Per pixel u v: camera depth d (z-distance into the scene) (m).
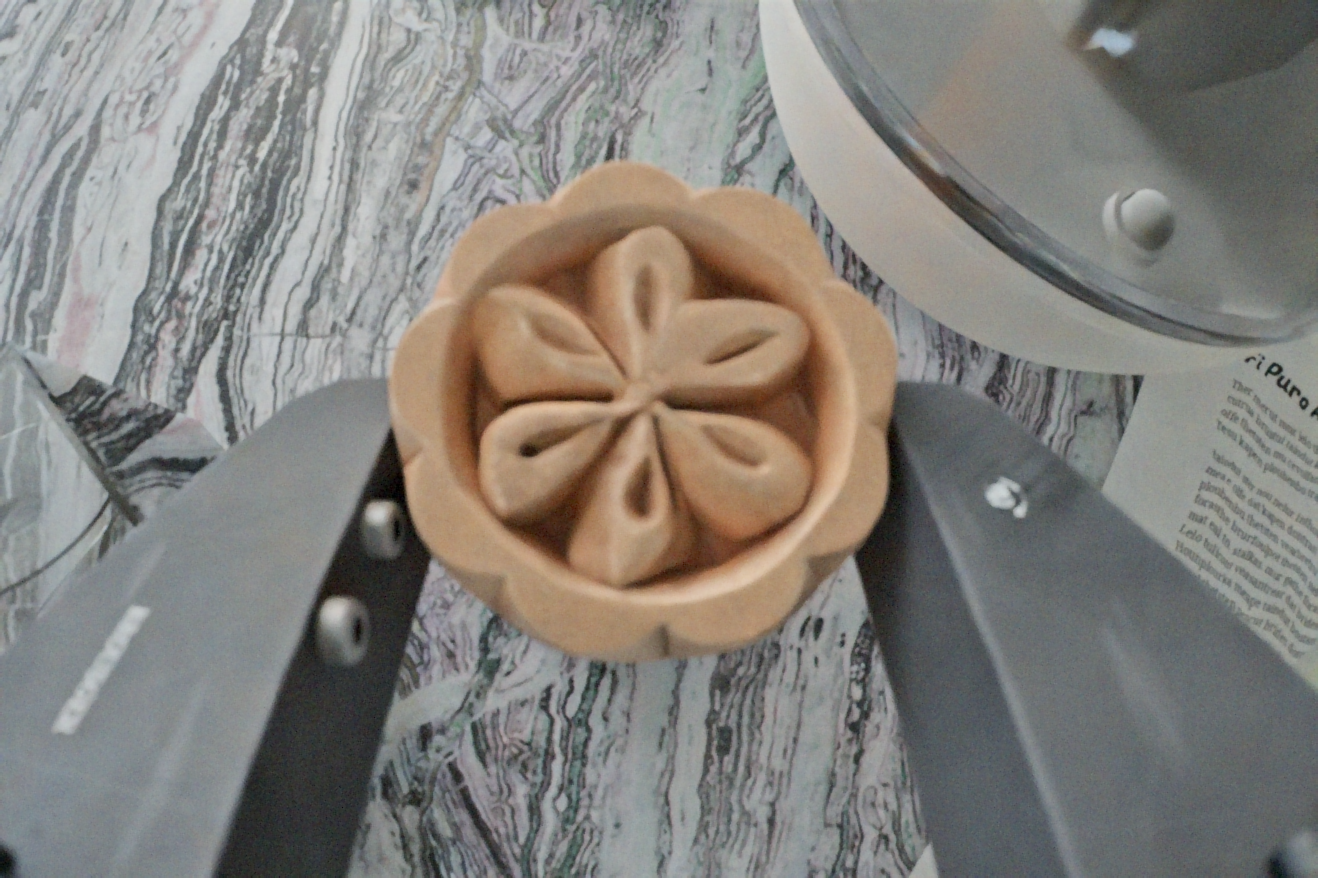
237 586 0.066
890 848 0.183
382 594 0.085
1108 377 0.206
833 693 0.189
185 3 0.211
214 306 0.196
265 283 0.197
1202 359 0.132
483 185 0.205
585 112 0.210
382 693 0.083
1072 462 0.202
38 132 0.202
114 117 0.204
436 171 0.205
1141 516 0.200
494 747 0.182
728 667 0.188
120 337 0.193
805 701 0.188
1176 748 0.053
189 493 0.077
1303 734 0.053
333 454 0.083
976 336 0.164
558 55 0.213
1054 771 0.052
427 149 0.206
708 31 0.217
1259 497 0.203
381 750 0.180
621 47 0.214
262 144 0.204
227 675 0.058
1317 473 0.205
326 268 0.199
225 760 0.052
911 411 0.092
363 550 0.079
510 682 0.185
